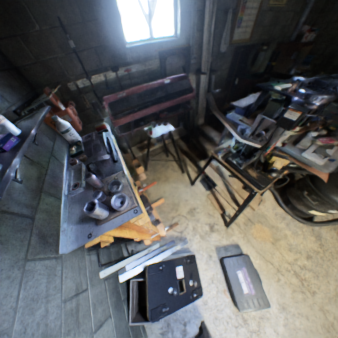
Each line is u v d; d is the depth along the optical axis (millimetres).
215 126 2609
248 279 897
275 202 1375
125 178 339
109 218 266
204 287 978
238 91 2557
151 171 1992
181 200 1592
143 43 1255
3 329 275
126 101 1306
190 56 1591
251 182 801
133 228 497
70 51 1016
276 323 763
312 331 704
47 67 1010
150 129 1230
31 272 408
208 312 866
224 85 2349
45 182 715
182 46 1450
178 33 1361
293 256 1010
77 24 917
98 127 525
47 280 445
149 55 1369
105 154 441
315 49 2461
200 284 977
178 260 1026
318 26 2255
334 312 738
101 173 351
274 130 590
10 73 811
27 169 624
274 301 843
